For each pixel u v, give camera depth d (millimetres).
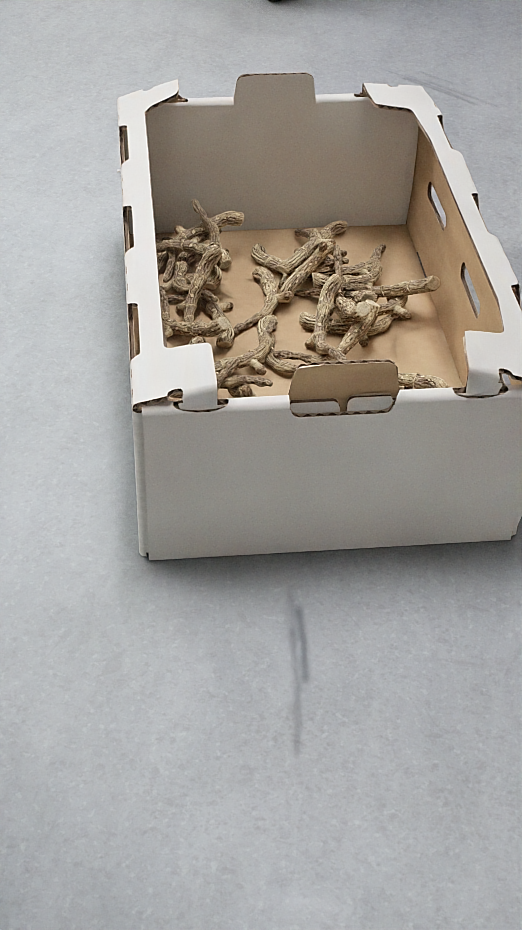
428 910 856
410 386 1231
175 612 1043
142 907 854
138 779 926
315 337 1274
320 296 1295
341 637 1026
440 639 1026
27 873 871
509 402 1011
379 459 1036
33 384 1255
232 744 950
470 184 1229
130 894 861
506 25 1878
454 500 1072
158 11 1896
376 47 1819
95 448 1187
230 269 1398
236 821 902
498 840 895
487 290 1189
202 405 988
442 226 1344
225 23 1869
